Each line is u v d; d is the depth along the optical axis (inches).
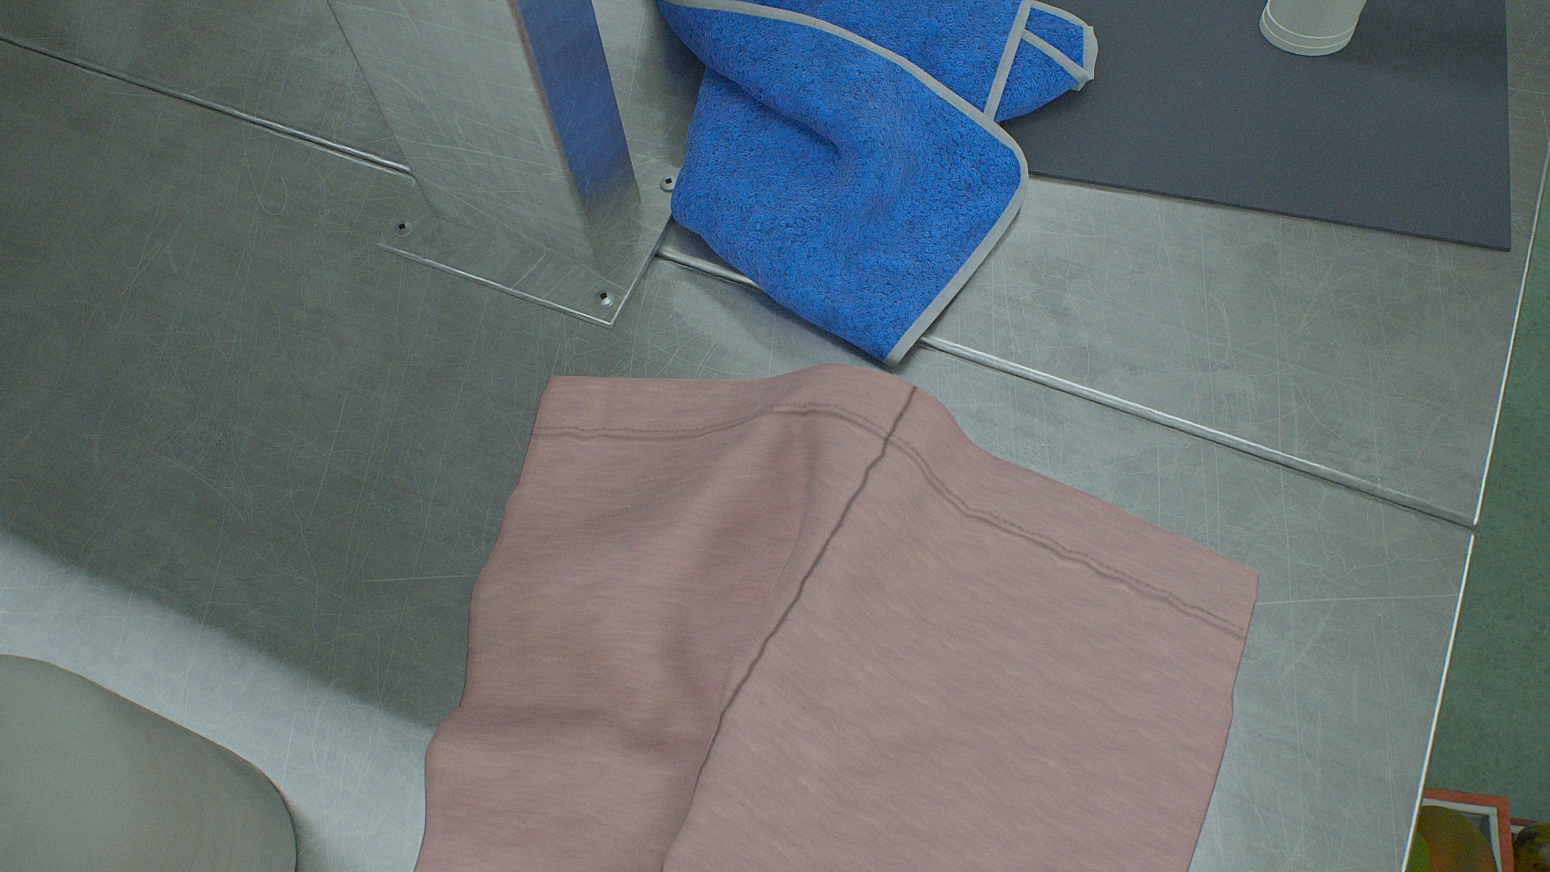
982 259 19.52
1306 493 17.69
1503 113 20.33
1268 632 16.83
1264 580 17.16
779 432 17.66
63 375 19.77
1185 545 17.26
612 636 16.61
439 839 16.02
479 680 16.98
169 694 17.33
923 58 20.19
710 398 18.67
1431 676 16.44
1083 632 16.80
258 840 15.11
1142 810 15.73
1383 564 17.16
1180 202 20.01
